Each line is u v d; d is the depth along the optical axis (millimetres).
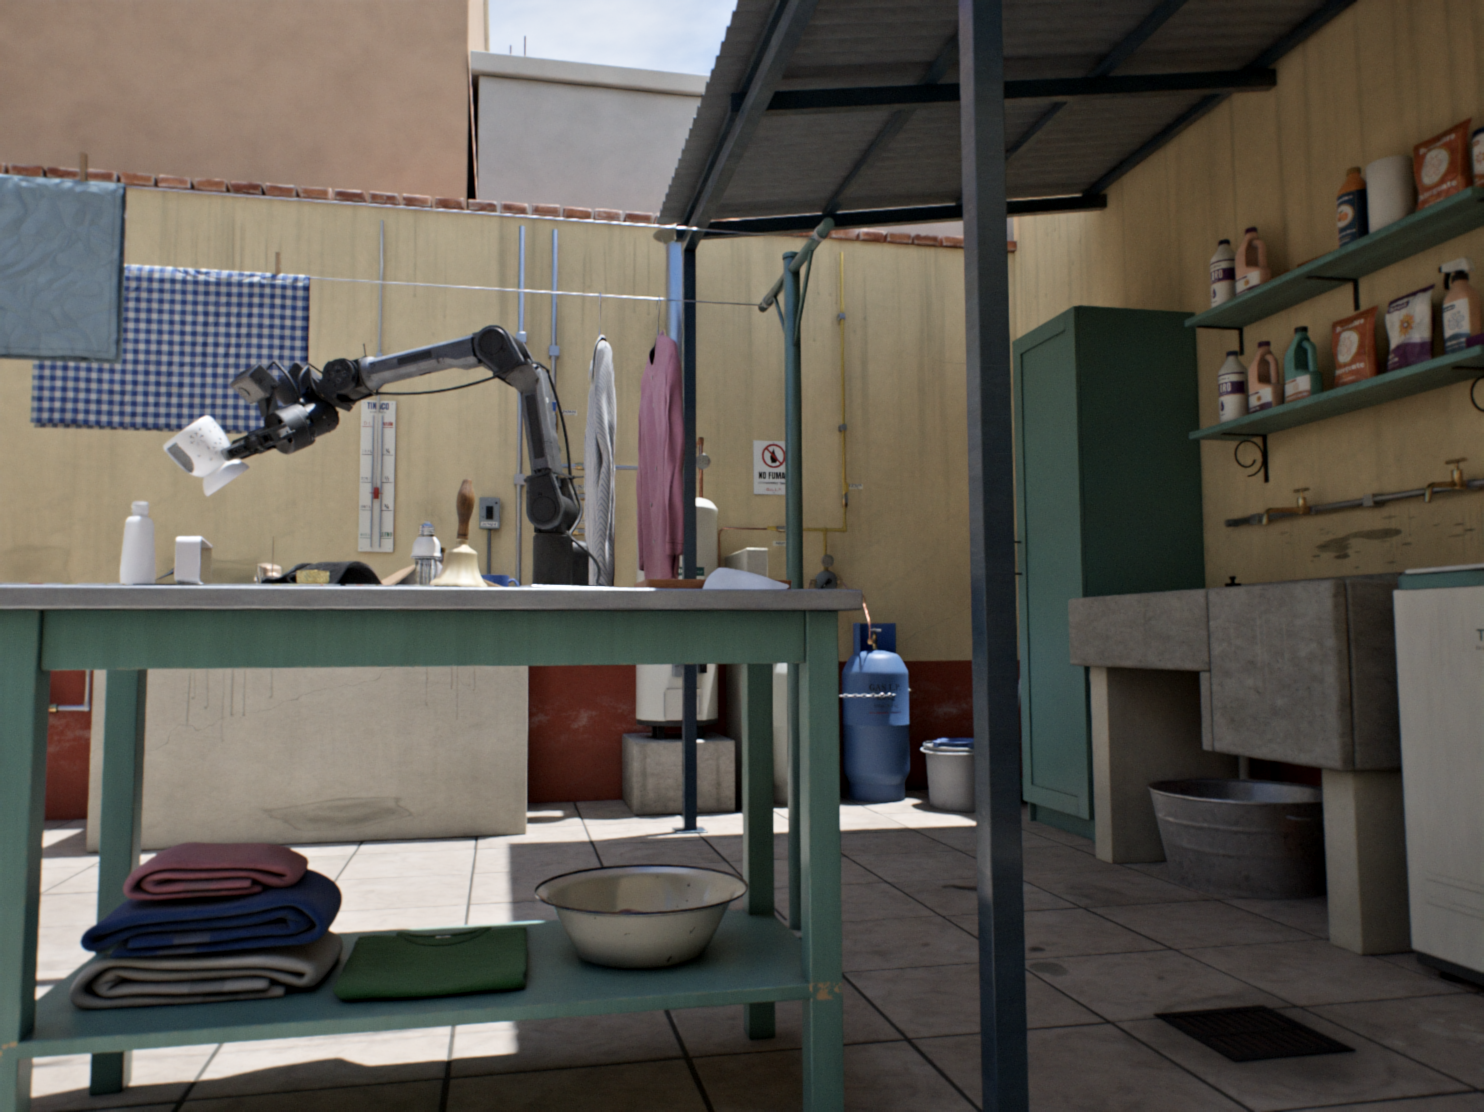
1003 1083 1526
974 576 1611
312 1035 1454
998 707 1567
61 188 2102
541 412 1743
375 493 4809
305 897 1591
